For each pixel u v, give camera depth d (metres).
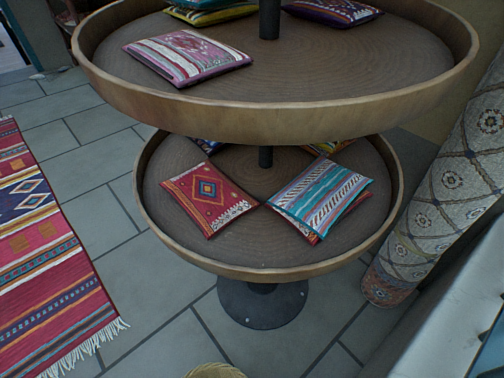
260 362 0.845
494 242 0.590
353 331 0.902
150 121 0.266
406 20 0.471
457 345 0.455
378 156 0.623
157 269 1.062
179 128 0.255
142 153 0.593
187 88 0.308
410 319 0.684
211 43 0.342
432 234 0.648
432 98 0.262
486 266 0.552
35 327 0.917
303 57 0.365
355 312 0.944
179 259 1.091
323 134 0.242
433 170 0.593
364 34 0.424
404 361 0.441
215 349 0.870
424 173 0.762
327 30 0.439
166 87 0.310
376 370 0.572
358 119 0.236
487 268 0.549
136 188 0.518
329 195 0.480
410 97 0.239
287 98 0.290
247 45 0.397
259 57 0.366
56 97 2.016
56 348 0.873
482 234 0.643
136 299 0.983
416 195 0.661
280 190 0.504
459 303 0.502
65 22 2.038
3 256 1.103
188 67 0.301
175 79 0.292
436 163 0.584
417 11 0.454
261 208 0.521
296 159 0.619
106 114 1.846
